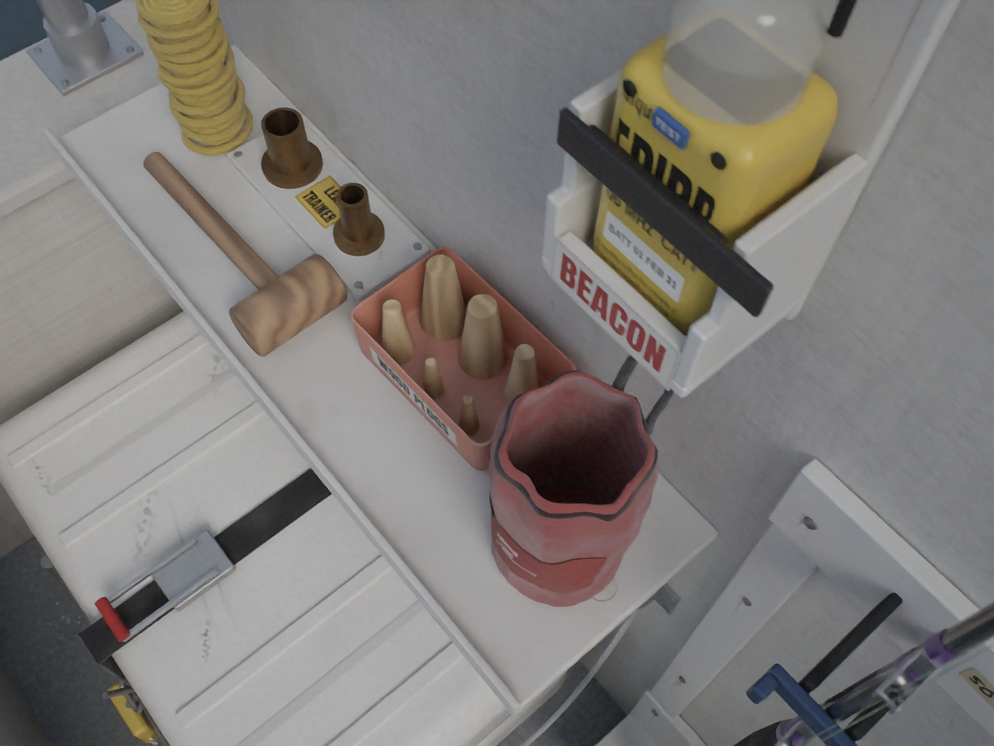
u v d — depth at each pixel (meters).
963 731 0.796
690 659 1.189
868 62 0.473
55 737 1.642
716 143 0.466
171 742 1.229
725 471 0.864
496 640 0.892
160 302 1.593
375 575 1.302
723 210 0.490
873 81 0.477
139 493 1.355
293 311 1.002
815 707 0.681
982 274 0.508
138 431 1.406
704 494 0.925
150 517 1.345
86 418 1.410
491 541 0.937
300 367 1.027
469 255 1.044
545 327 0.995
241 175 1.151
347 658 1.254
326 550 1.325
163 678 1.243
